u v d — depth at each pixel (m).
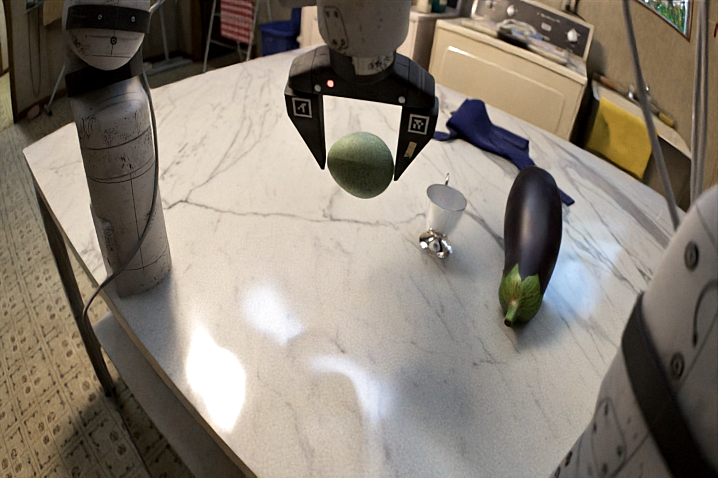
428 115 0.313
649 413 0.125
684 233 0.119
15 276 1.295
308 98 0.318
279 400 0.376
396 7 0.231
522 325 0.510
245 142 0.787
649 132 0.156
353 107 1.040
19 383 0.967
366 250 0.580
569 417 0.405
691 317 0.108
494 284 0.567
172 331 0.412
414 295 0.523
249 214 0.601
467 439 0.374
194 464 0.780
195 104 0.910
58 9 2.204
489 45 1.401
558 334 0.506
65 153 0.660
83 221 0.520
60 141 0.695
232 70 1.153
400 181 0.761
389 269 0.556
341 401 0.387
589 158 1.112
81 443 0.929
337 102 1.052
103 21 0.274
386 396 0.400
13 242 1.436
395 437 0.366
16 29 2.040
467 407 0.403
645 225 0.836
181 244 0.523
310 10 1.745
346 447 0.351
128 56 0.318
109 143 0.343
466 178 0.823
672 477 0.105
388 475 0.337
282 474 0.322
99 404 1.041
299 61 0.306
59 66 2.688
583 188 0.915
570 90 1.278
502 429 0.386
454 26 1.451
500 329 0.498
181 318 0.428
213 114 0.876
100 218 0.383
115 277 0.413
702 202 0.109
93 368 1.016
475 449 0.366
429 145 0.925
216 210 0.595
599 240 0.728
